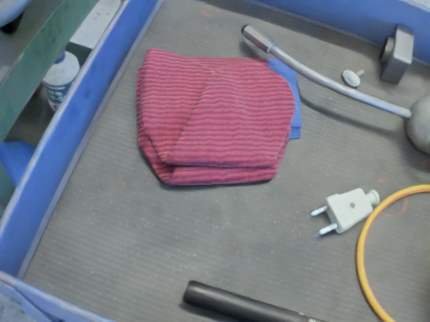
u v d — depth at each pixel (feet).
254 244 1.496
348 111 1.753
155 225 1.494
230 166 1.550
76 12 2.388
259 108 1.647
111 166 1.568
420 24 1.773
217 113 1.589
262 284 1.441
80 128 1.560
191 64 1.716
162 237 1.479
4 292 1.247
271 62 1.783
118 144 1.606
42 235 1.441
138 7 1.711
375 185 1.627
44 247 1.424
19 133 3.628
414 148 1.711
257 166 1.560
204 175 1.535
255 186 1.584
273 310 1.344
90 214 1.488
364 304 1.436
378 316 1.421
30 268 1.389
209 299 1.343
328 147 1.676
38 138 3.625
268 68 1.736
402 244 1.537
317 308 1.420
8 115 2.123
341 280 1.466
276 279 1.452
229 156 1.540
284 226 1.532
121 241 1.460
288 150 1.656
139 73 1.707
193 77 1.679
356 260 1.500
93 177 1.545
